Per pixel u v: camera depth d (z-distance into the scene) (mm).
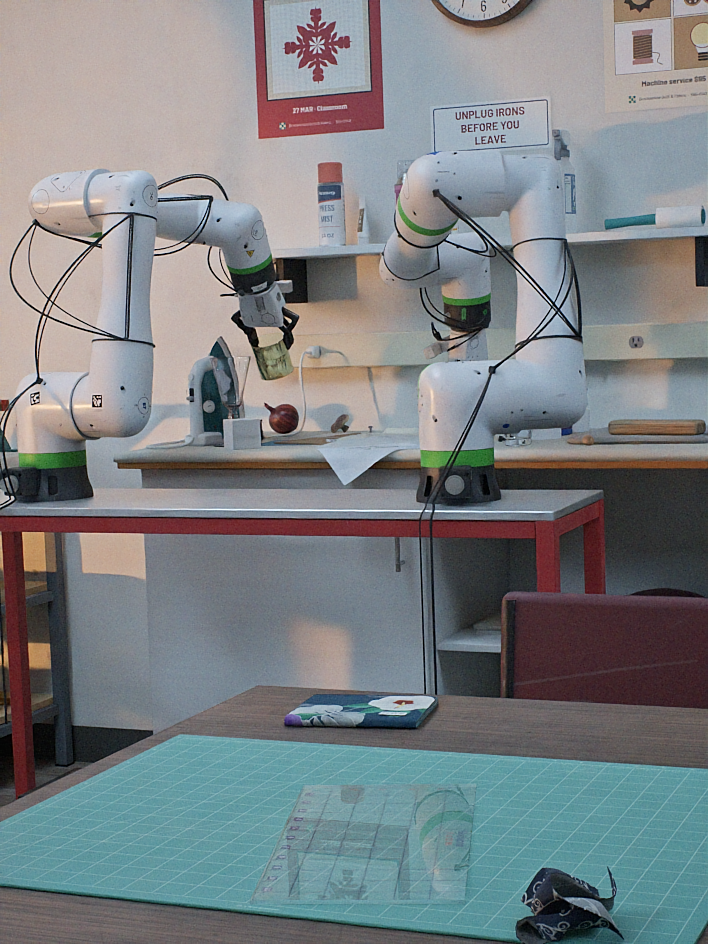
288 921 1206
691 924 1163
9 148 4655
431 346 3760
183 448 3915
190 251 4476
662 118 3979
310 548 3796
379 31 4220
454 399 3112
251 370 4442
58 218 3454
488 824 1408
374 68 4234
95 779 1594
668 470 4042
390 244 3545
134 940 1179
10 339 4711
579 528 4138
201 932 1190
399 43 4205
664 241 4004
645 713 1789
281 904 1233
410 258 3509
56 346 4658
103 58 4520
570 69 4050
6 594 3753
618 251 4048
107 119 4532
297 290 4300
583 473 4121
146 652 4641
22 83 4620
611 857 1312
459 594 3878
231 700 1922
